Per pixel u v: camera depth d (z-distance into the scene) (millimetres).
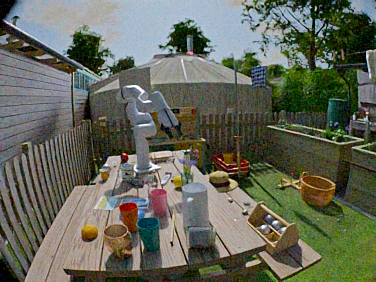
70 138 2288
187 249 650
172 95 4787
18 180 988
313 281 1037
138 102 1272
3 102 1496
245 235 714
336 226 1628
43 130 2708
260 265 918
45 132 2788
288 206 2212
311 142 2748
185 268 574
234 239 695
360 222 1559
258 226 1186
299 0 13274
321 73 6726
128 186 1199
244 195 1664
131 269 533
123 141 3475
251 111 5567
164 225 802
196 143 3412
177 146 3337
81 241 636
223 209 925
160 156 1712
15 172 964
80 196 1609
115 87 5180
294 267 790
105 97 5263
